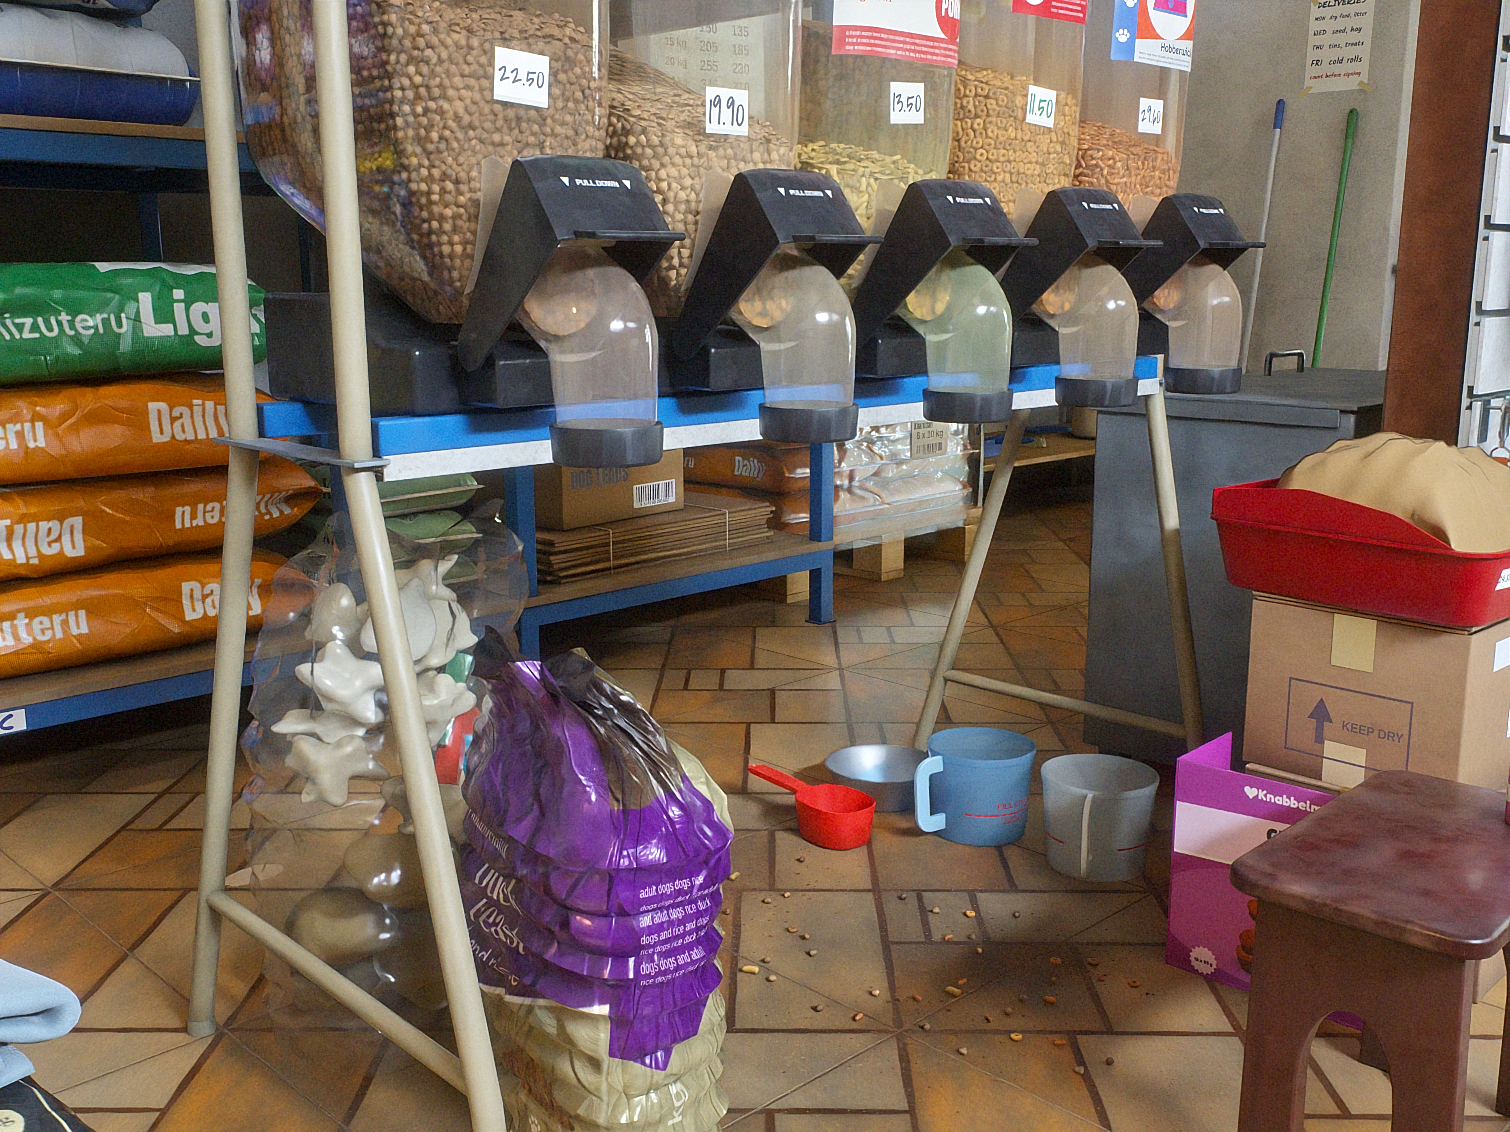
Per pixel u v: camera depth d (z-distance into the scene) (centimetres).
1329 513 163.4
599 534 293.2
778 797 224.8
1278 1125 126.5
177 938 178.5
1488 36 177.1
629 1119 117.6
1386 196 475.7
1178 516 219.1
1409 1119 118.3
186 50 305.1
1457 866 123.5
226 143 123.9
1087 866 188.2
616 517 304.2
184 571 235.6
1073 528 455.6
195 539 239.8
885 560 379.2
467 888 131.5
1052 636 322.3
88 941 177.9
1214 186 517.1
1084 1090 144.8
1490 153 173.2
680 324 132.3
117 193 283.4
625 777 110.8
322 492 255.7
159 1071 149.1
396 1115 141.0
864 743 250.2
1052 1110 141.4
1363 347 487.8
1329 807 136.9
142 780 233.6
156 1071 149.1
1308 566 166.9
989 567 396.8
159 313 229.9
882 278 144.1
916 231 140.3
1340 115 482.6
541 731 117.8
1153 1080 146.6
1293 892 119.2
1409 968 116.4
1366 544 160.5
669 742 115.9
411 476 117.8
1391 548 158.4
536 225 108.0
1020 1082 146.2
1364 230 482.2
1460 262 182.9
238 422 128.4
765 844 206.5
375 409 122.7
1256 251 499.1
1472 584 153.4
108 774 236.5
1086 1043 153.5
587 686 112.7
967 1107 141.9
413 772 113.8
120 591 227.8
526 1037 123.4
